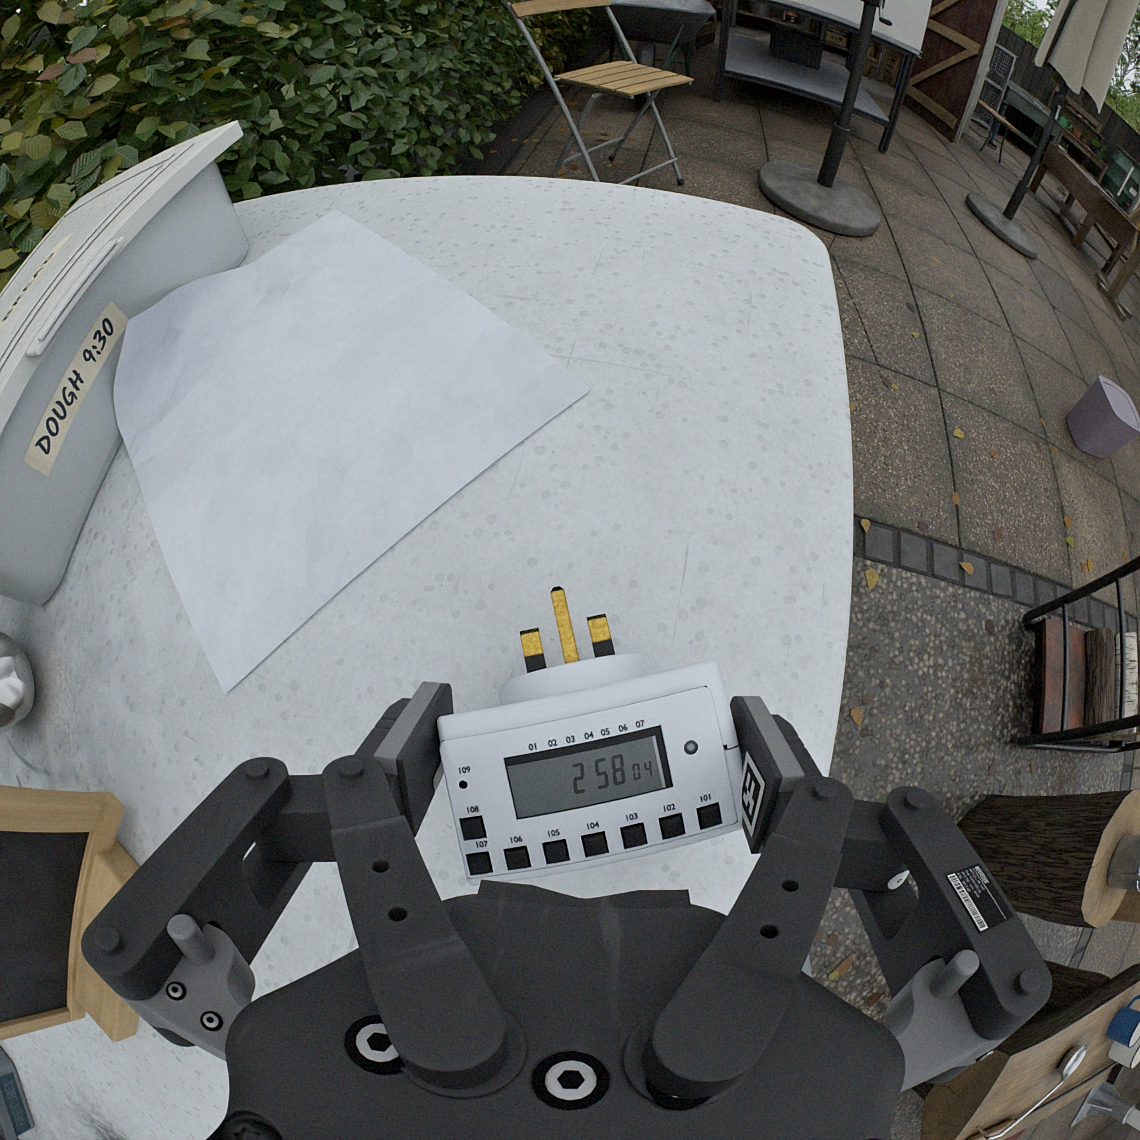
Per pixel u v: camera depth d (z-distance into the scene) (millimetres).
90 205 204
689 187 1425
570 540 202
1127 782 630
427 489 212
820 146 1606
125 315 209
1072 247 1525
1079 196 1213
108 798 154
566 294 250
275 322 262
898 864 68
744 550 196
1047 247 1456
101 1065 94
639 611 190
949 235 1372
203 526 215
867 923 66
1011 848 526
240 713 185
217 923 54
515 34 1242
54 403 178
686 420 218
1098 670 654
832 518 198
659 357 231
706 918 56
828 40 2591
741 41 1881
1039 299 1259
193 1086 107
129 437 240
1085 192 1124
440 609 195
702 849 159
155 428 243
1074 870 338
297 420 232
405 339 245
